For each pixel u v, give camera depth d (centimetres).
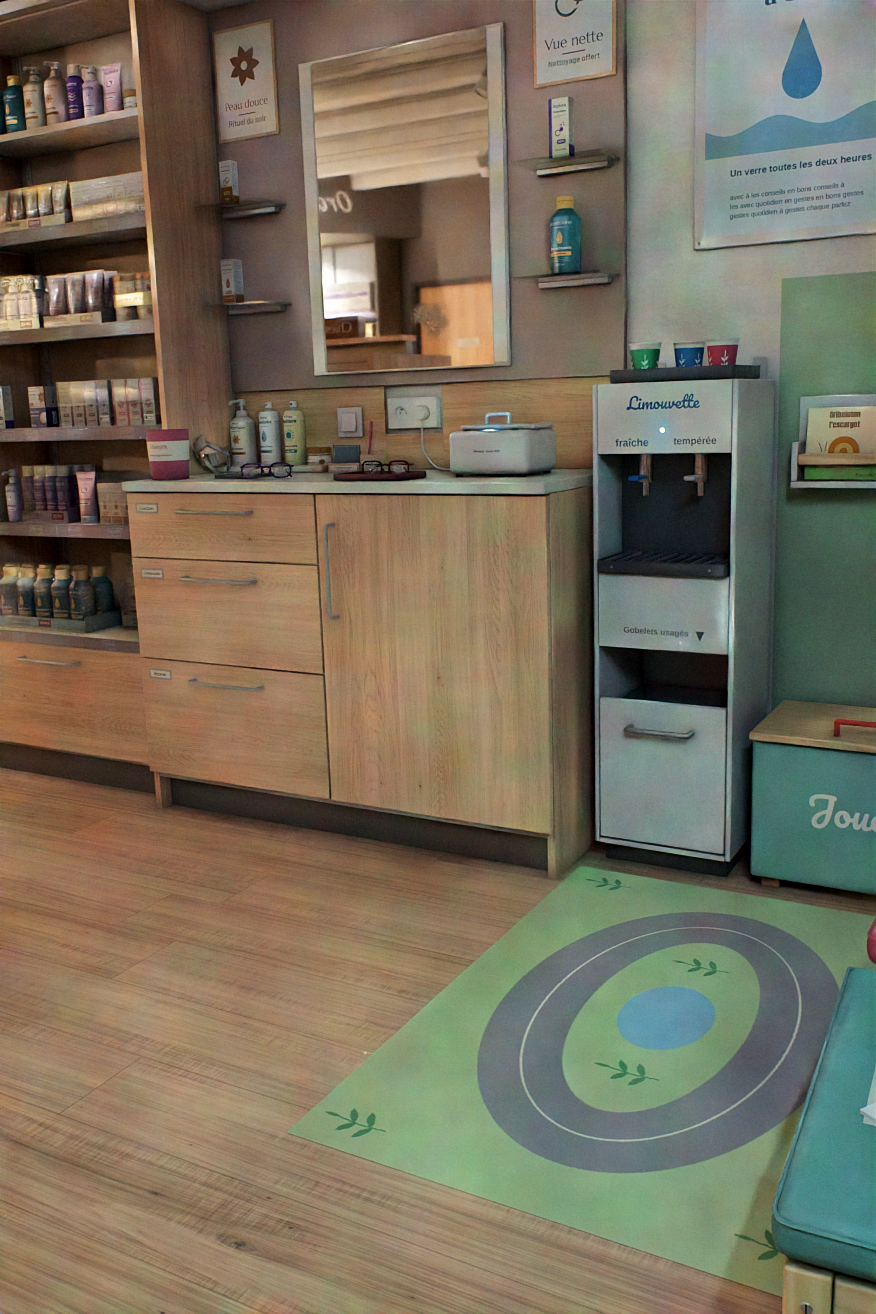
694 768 261.3
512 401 300.7
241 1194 163.6
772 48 255.0
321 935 243.6
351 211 310.4
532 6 277.8
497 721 265.7
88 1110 184.7
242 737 303.7
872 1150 94.9
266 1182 166.0
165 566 305.5
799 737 246.9
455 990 218.5
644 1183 162.9
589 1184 163.1
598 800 274.7
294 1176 167.1
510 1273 147.1
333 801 295.6
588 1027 204.0
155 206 309.8
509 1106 181.8
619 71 270.8
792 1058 192.4
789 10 251.9
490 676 264.3
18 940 246.0
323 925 248.3
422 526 265.6
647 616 260.1
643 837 270.6
